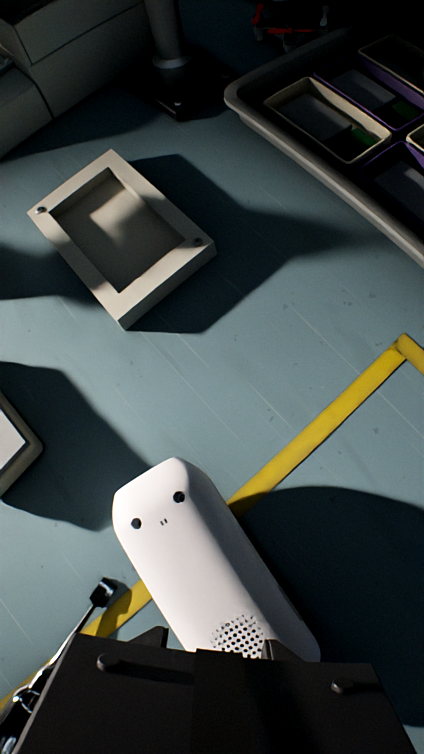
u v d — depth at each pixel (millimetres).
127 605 238
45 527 251
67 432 268
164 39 300
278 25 354
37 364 281
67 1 268
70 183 305
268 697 107
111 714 89
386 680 225
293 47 352
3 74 312
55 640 231
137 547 209
